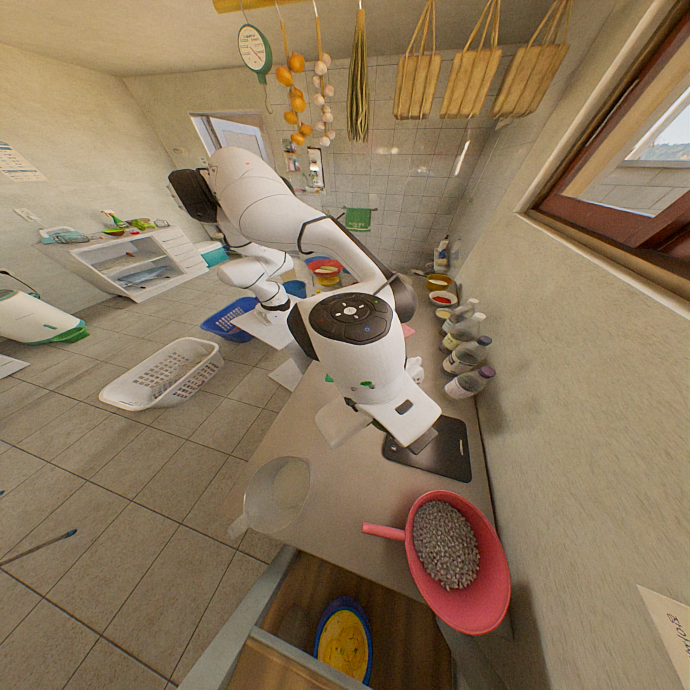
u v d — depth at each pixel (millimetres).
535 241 565
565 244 453
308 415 582
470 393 531
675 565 192
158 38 1264
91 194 1906
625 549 227
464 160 1743
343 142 1855
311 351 203
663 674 182
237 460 1039
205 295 2314
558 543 294
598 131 527
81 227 1904
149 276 2213
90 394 1316
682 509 198
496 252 802
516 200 760
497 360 580
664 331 248
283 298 777
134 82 1887
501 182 981
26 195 1599
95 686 588
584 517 273
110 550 793
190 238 2855
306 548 381
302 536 393
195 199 313
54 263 1816
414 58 662
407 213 2225
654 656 189
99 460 1029
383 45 1284
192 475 986
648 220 355
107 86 1821
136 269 2371
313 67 1528
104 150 1907
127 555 783
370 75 1489
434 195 2017
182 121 2050
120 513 876
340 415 253
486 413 559
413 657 415
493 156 1263
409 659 413
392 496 443
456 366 624
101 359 1548
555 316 420
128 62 1584
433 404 209
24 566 758
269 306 771
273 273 669
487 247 915
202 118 2091
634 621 207
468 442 532
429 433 234
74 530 826
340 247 279
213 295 2318
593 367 317
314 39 1238
